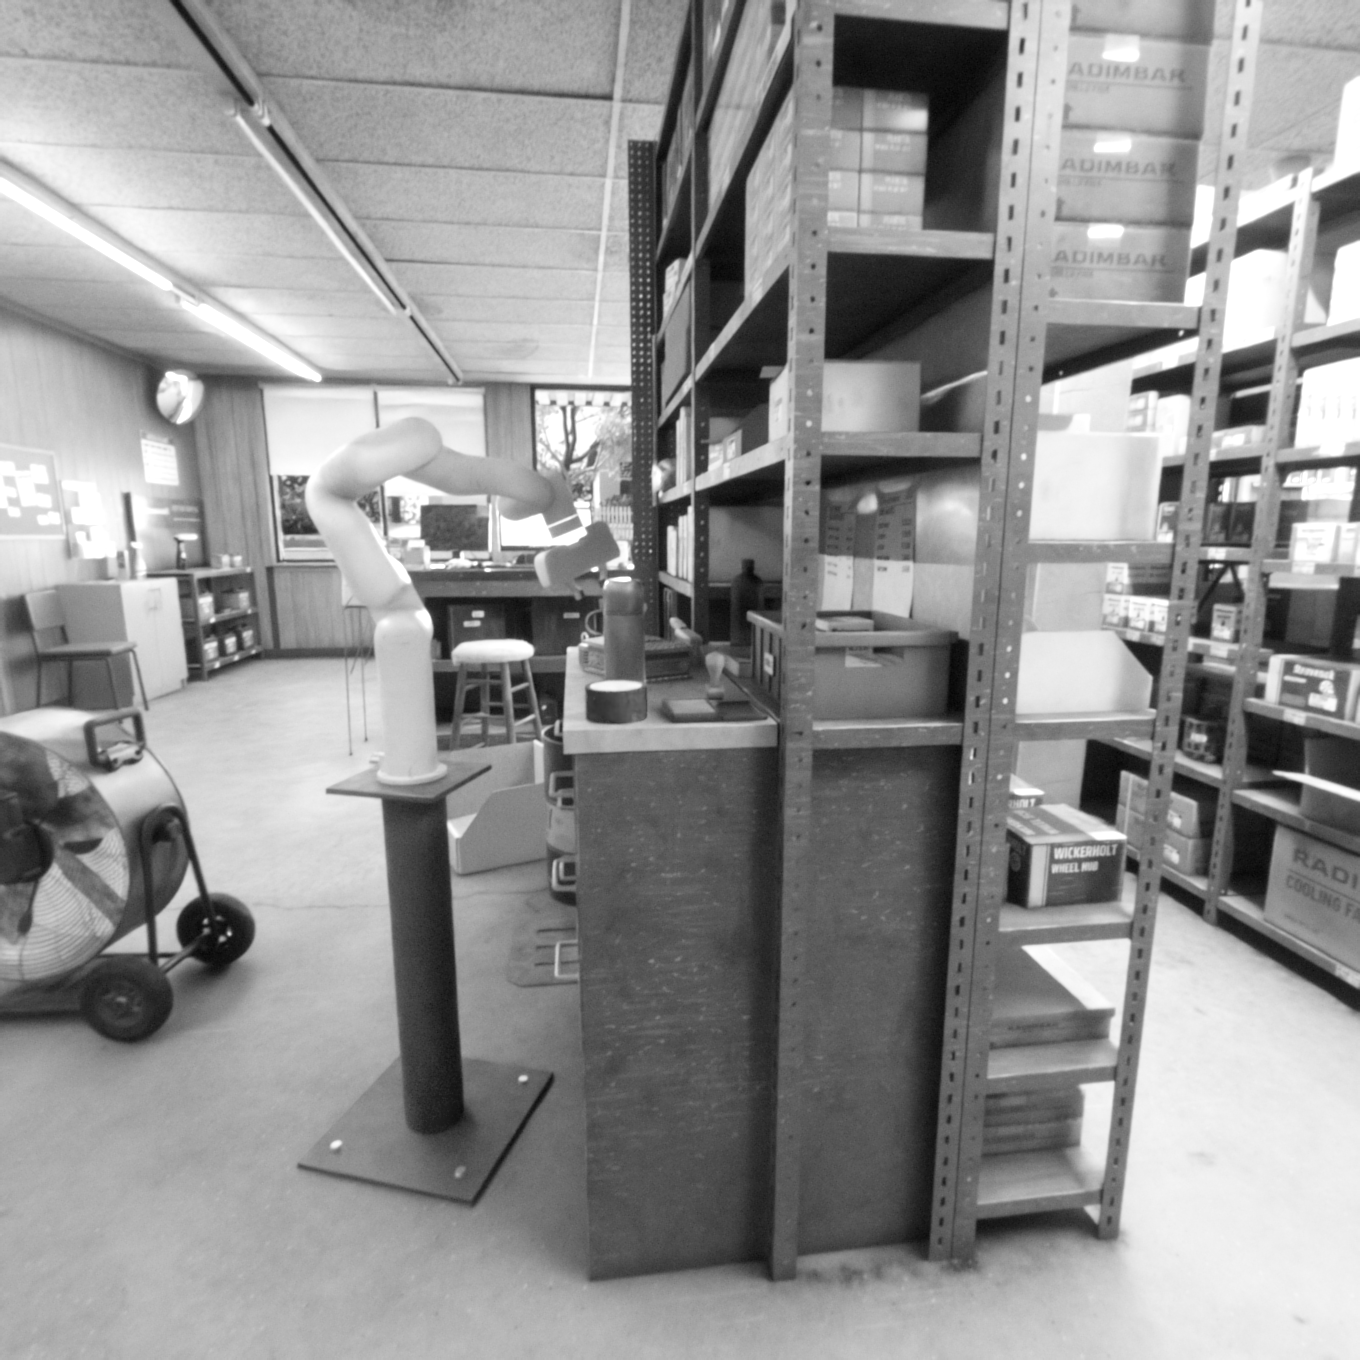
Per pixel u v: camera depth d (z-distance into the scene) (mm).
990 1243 1391
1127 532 1243
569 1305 1279
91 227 3789
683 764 1176
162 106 2806
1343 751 2232
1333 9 2283
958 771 1239
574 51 2492
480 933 2473
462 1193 1481
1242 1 1045
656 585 2905
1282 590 2632
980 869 1229
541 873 2912
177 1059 1879
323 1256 1366
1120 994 2145
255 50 2483
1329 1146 1612
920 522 1404
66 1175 1539
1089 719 1212
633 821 1182
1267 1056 1890
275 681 6727
